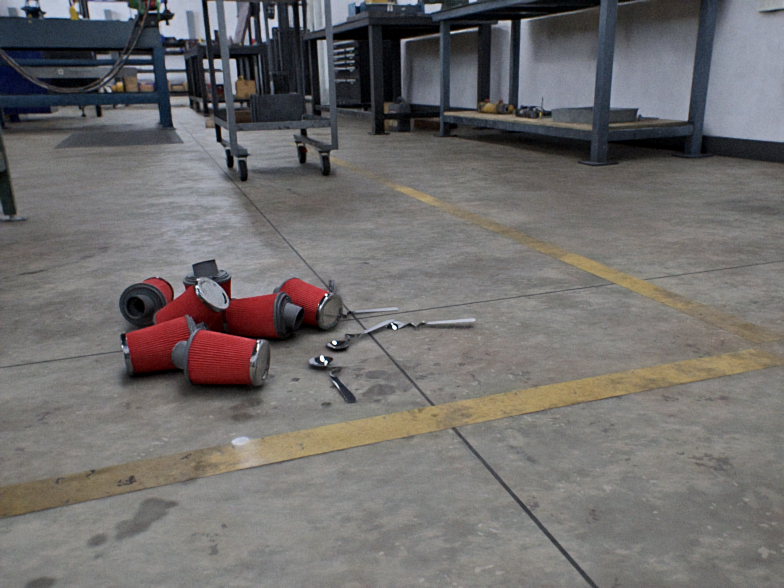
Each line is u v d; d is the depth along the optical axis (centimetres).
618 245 192.7
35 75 643.8
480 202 262.1
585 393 104.8
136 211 259.5
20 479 86.2
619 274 165.1
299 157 394.1
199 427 97.5
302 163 392.5
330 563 69.8
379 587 66.4
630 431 93.7
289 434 94.8
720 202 249.4
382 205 260.9
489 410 100.1
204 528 75.7
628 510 77.1
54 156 453.5
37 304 153.5
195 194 295.2
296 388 108.9
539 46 532.7
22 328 138.8
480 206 254.2
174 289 162.0
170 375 114.9
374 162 390.7
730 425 94.9
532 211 242.7
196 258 189.7
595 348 121.8
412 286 160.0
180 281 168.4
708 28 356.6
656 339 125.3
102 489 83.4
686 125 372.8
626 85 442.7
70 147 507.7
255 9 975.2
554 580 66.8
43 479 85.9
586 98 483.9
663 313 138.5
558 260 179.0
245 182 326.3
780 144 340.9
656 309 140.8
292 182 323.2
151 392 108.9
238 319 127.4
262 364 109.3
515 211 243.4
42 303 154.1
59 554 72.4
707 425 95.0
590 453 88.6
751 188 275.6
